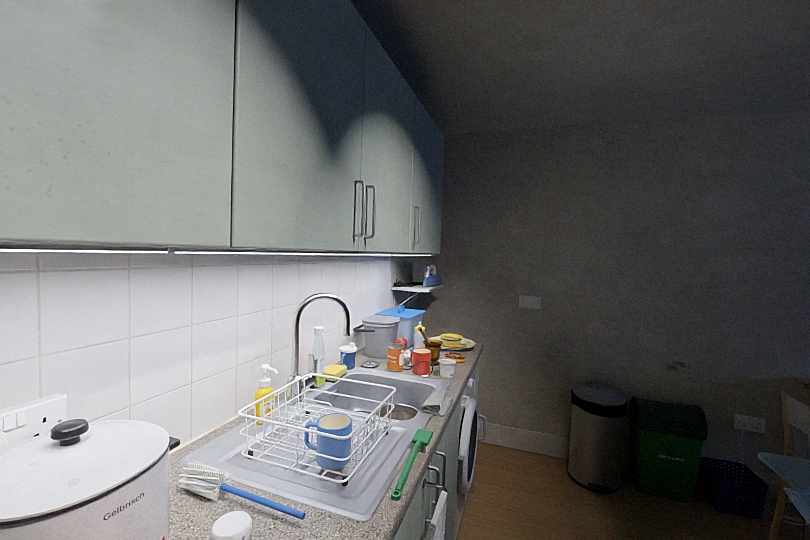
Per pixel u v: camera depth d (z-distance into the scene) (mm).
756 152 2129
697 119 2220
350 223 1040
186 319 896
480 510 1973
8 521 399
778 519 1680
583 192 2444
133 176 463
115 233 446
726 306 2200
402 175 1440
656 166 2300
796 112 2061
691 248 2251
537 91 1969
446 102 2163
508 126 2523
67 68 390
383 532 649
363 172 1104
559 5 1285
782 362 2117
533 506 2019
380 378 1461
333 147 930
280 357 1254
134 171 464
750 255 2153
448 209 2753
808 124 2045
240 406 1084
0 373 573
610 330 2415
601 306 2429
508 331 2634
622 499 2101
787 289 2100
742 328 2177
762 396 2153
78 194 407
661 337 2319
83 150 409
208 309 957
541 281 2549
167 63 498
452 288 2761
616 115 2248
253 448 908
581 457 2207
